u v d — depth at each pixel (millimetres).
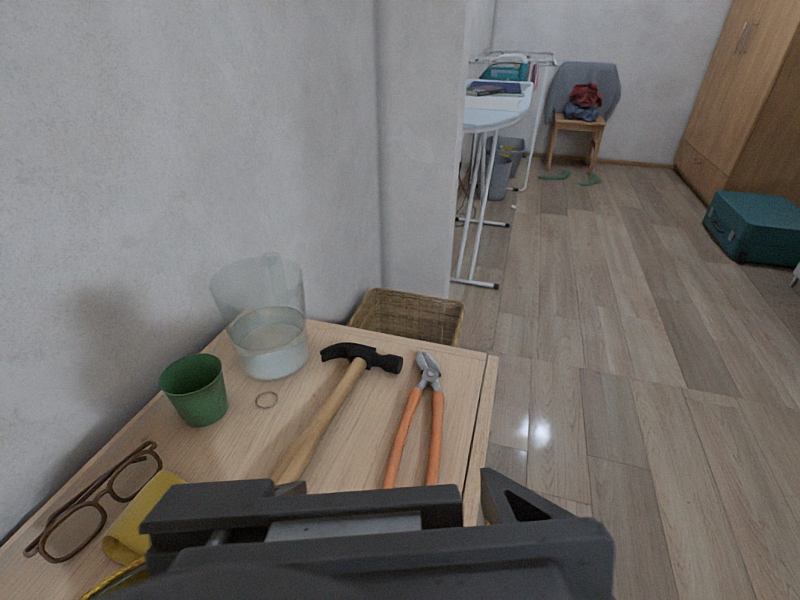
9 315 387
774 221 2313
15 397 403
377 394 562
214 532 109
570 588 87
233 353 626
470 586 88
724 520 1150
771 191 2749
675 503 1191
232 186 666
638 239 2637
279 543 98
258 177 729
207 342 670
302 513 108
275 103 740
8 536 417
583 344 1776
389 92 1213
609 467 1287
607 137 3924
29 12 361
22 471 421
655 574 1036
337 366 606
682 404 1502
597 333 1839
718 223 2624
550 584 87
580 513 1166
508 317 1931
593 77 3587
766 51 2546
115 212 475
